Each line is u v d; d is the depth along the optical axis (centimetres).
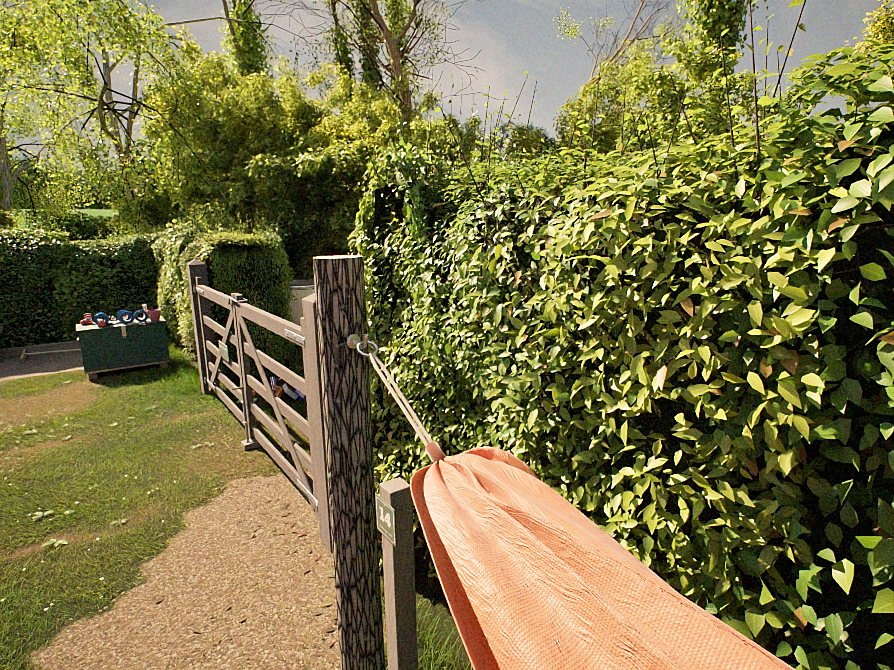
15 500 323.3
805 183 107.1
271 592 238.0
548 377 146.9
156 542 277.5
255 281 546.2
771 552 98.8
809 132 97.7
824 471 103.3
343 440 132.8
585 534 79.2
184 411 473.6
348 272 124.6
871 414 87.1
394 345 222.0
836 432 88.4
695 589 110.3
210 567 256.3
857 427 98.2
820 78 101.7
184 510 308.2
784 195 94.3
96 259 749.4
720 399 108.3
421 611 224.8
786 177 94.4
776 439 94.9
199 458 377.0
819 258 85.8
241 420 415.3
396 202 240.4
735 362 102.1
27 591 241.7
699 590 111.2
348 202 848.4
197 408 479.0
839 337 97.6
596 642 65.9
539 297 131.2
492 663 68.4
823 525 102.3
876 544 84.9
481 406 191.2
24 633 216.6
